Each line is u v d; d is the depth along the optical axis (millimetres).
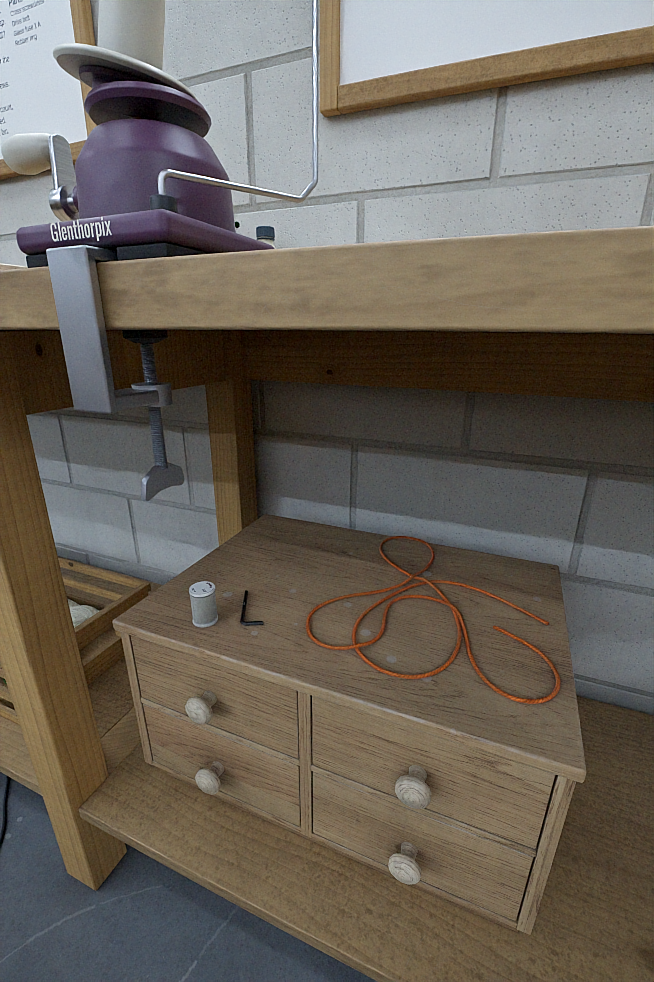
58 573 543
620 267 133
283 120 725
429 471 816
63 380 529
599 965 461
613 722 760
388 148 680
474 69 592
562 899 518
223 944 615
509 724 396
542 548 780
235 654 480
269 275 176
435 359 712
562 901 516
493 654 482
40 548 516
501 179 640
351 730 446
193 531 1093
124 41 214
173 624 528
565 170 608
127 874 696
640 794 639
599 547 743
